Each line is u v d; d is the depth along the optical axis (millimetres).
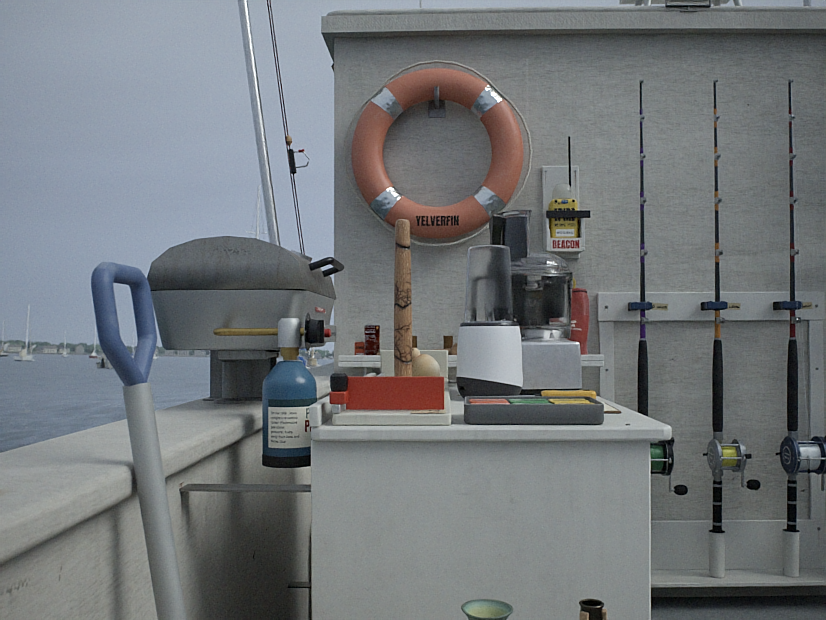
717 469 2490
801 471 2468
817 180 2717
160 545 877
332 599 1094
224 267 1483
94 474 829
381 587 1092
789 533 2576
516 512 1089
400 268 1245
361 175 2671
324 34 2760
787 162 2723
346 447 1099
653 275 2727
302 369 1391
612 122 2748
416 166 2766
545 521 1087
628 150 2743
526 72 2763
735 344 2710
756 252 2717
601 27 2709
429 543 1091
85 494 770
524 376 1613
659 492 2704
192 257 1489
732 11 2700
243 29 2643
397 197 2665
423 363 1641
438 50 2776
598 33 2754
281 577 1841
